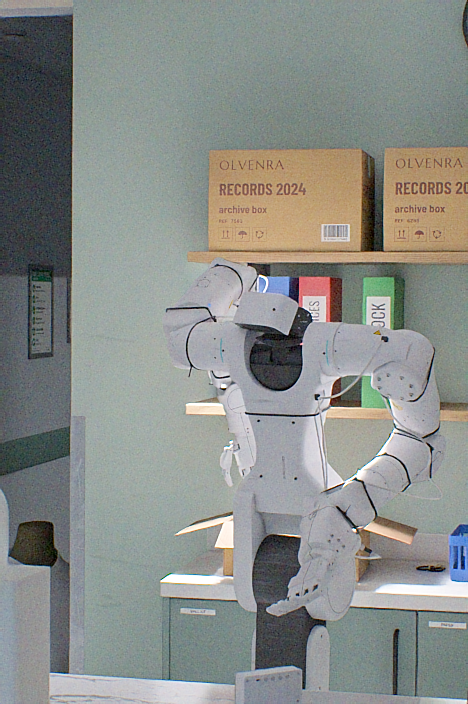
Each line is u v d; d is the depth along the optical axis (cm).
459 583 372.1
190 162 417.0
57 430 801.5
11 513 743.9
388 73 404.6
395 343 286.1
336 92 407.7
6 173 730.8
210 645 371.5
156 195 419.4
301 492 296.5
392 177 377.2
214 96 415.0
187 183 417.4
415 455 301.5
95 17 421.7
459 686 358.6
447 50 401.0
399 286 389.8
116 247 422.4
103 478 425.2
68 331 817.7
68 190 817.3
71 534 427.6
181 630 372.9
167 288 419.5
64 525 819.3
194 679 372.6
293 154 382.2
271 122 411.8
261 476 299.8
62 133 806.7
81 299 425.0
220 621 370.7
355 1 405.9
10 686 212.2
